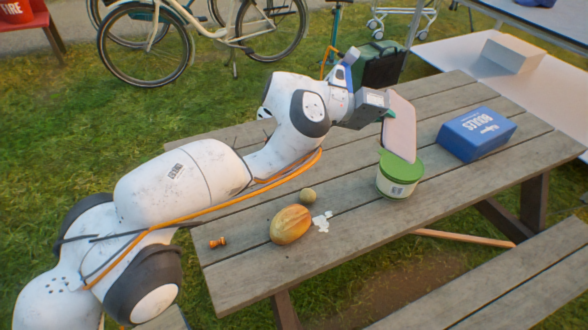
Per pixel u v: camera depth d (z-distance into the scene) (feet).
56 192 6.638
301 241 3.235
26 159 7.268
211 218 3.391
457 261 5.839
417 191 3.756
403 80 10.239
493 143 4.123
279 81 2.142
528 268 4.197
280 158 2.247
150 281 1.375
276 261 3.072
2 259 5.572
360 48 5.864
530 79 9.053
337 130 4.498
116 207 1.432
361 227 3.377
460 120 4.248
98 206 1.592
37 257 5.601
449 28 13.327
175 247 1.507
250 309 5.124
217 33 9.261
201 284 5.382
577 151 4.359
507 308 3.821
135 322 1.419
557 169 7.632
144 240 1.440
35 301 1.362
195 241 3.192
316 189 3.722
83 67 10.166
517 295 3.937
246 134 4.371
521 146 4.393
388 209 3.556
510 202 6.843
